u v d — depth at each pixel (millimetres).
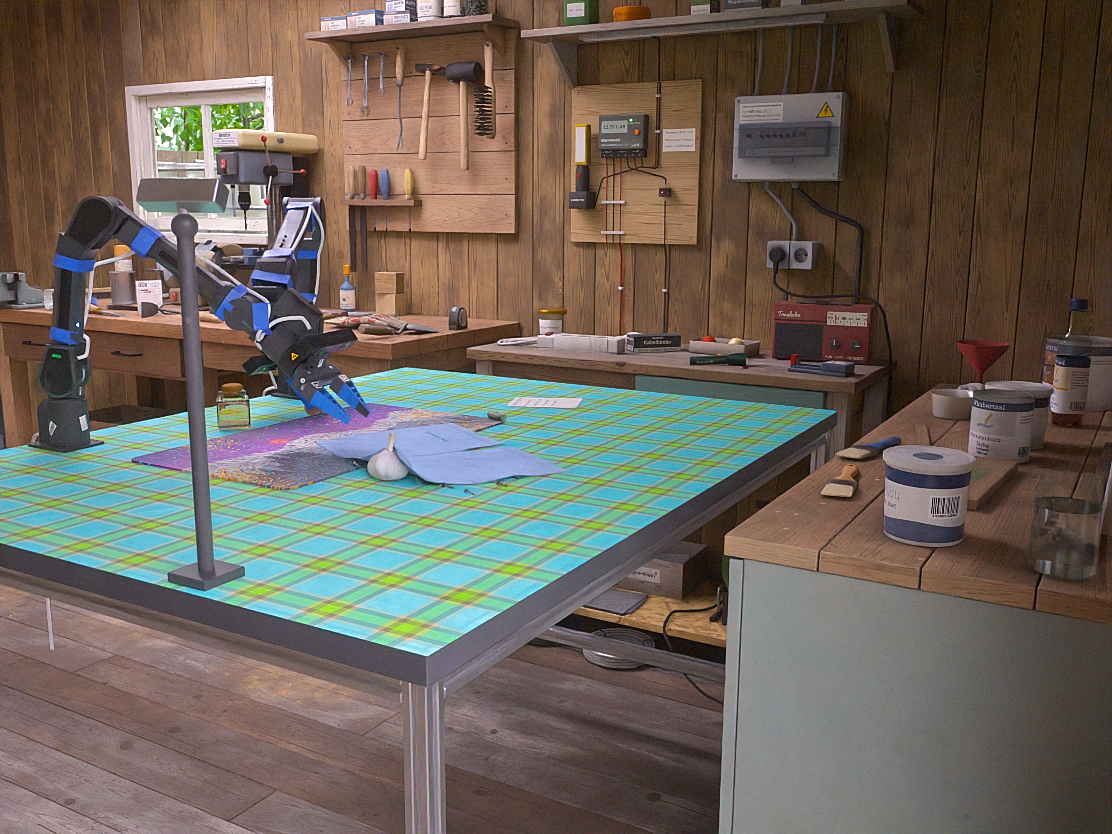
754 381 2557
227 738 2493
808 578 1413
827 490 1647
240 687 2756
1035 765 1303
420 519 1413
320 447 1812
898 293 2785
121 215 1741
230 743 2470
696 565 3083
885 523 1458
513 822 2161
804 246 2837
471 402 2258
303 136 3605
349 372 2991
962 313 2713
